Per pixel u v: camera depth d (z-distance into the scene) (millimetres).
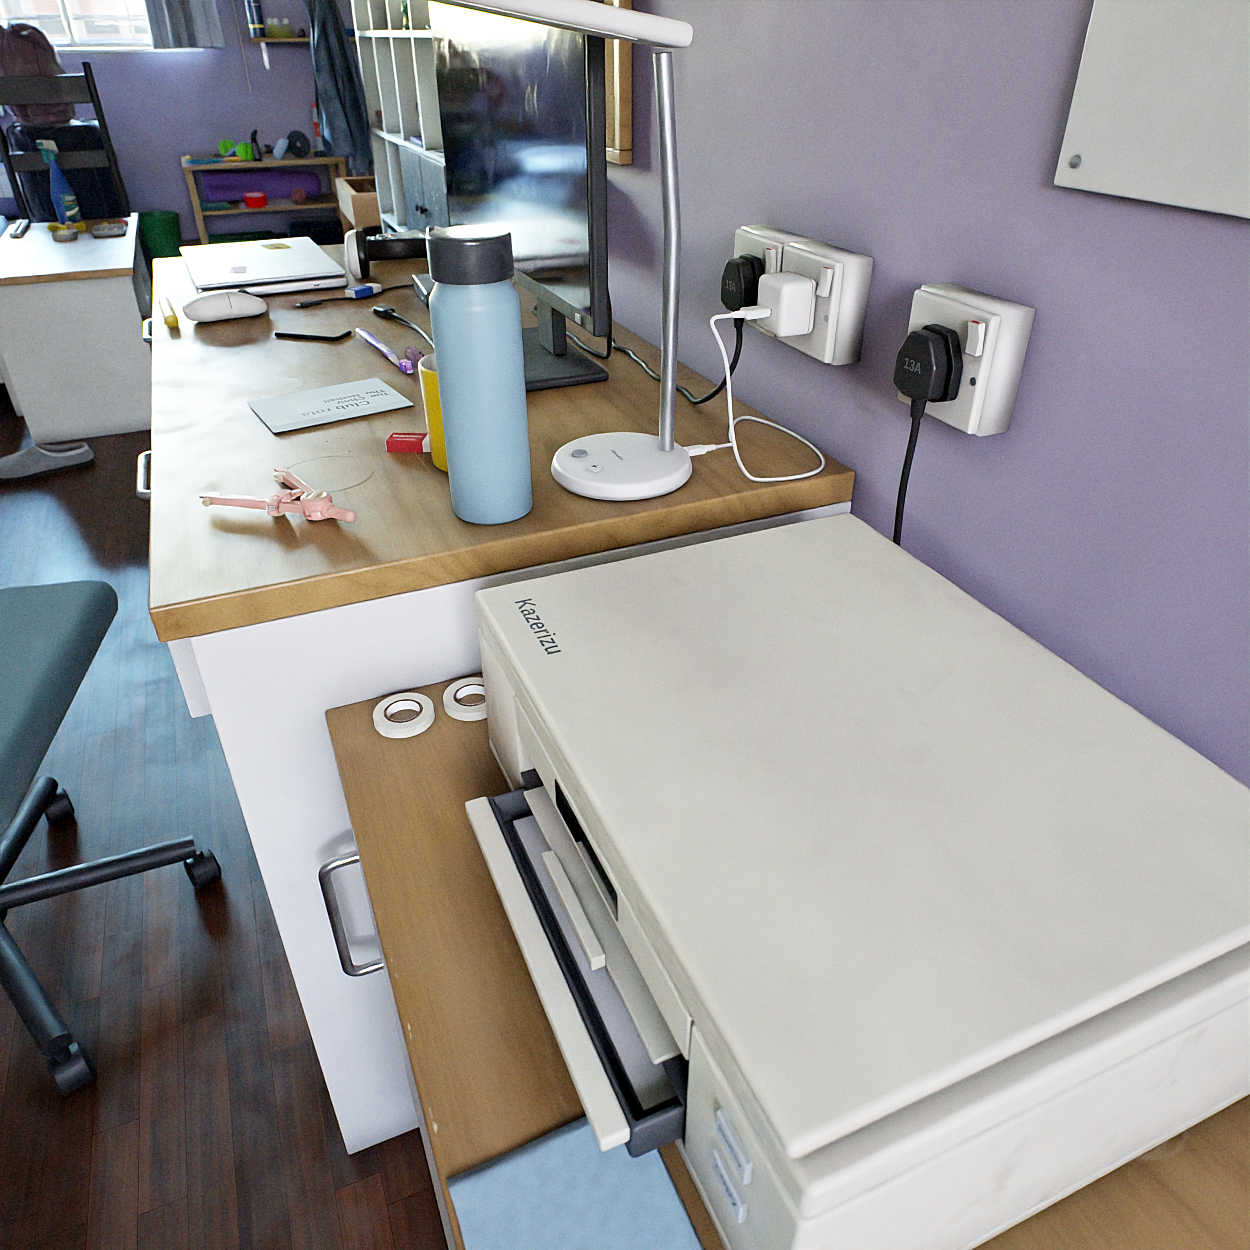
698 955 374
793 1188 319
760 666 543
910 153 701
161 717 1728
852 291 774
